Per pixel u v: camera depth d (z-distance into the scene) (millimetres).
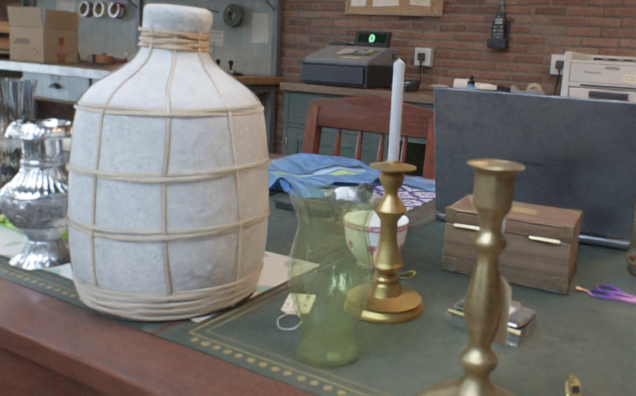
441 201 1053
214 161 603
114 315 615
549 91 2838
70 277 712
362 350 583
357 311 655
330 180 1299
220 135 607
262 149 668
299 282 745
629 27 2652
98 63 3836
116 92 594
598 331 658
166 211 587
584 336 643
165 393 490
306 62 2923
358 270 800
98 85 619
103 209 589
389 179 653
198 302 617
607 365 583
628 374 568
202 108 596
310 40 3437
